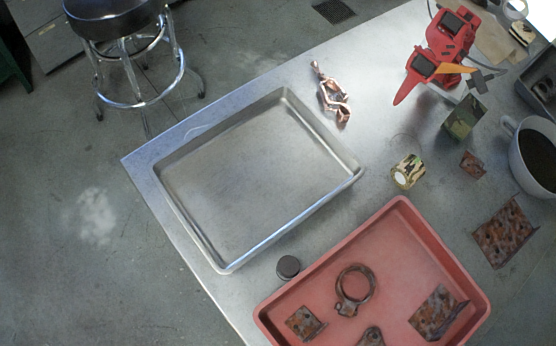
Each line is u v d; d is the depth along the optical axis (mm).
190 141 728
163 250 1558
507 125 849
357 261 692
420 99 853
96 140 1736
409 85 567
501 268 703
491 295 680
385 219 727
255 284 669
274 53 2000
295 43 2039
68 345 1360
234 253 684
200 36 2023
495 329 1490
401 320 652
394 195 753
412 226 718
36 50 1610
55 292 1442
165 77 1899
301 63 867
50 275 1469
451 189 767
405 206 706
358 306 659
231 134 778
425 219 736
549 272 1608
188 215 706
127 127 1772
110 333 1402
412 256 701
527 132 820
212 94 1871
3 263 1462
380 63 887
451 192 764
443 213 744
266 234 702
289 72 854
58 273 1476
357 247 702
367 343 620
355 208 737
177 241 689
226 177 740
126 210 1613
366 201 744
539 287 1575
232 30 2052
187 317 1458
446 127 772
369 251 701
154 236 1578
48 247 1516
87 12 1053
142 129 1773
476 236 725
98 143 1730
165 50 1971
